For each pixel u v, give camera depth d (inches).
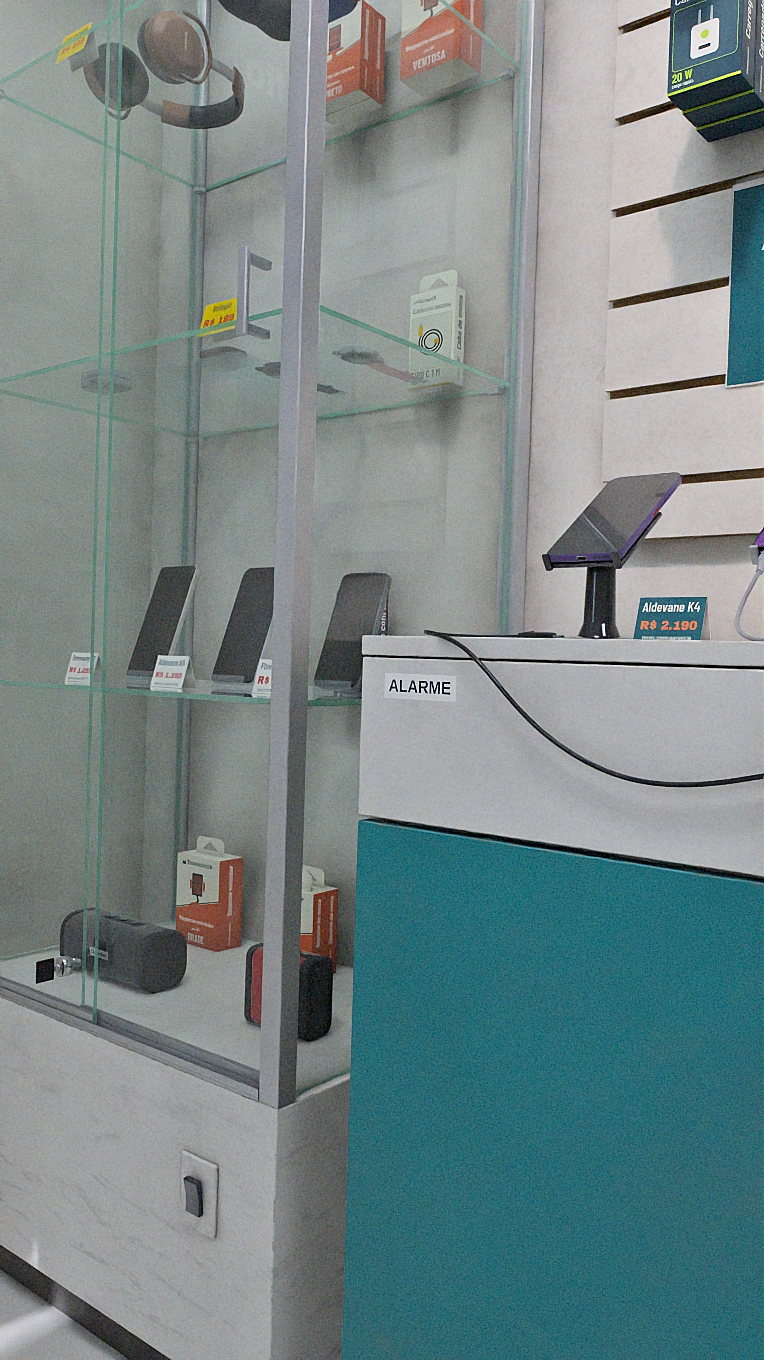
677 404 44.36
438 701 32.47
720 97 40.12
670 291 45.12
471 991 31.65
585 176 47.90
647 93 45.28
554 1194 29.86
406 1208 33.14
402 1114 33.26
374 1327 33.92
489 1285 31.20
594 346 47.57
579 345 48.05
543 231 49.25
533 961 30.32
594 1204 29.07
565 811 29.70
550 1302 29.92
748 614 43.15
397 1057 33.39
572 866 29.55
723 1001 26.85
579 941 29.41
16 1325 47.00
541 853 30.18
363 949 34.29
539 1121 30.17
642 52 45.43
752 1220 26.36
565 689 29.72
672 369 44.51
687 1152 27.42
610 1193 28.78
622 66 46.01
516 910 30.69
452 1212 32.04
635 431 45.54
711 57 39.12
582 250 47.98
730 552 43.63
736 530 42.76
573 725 29.56
